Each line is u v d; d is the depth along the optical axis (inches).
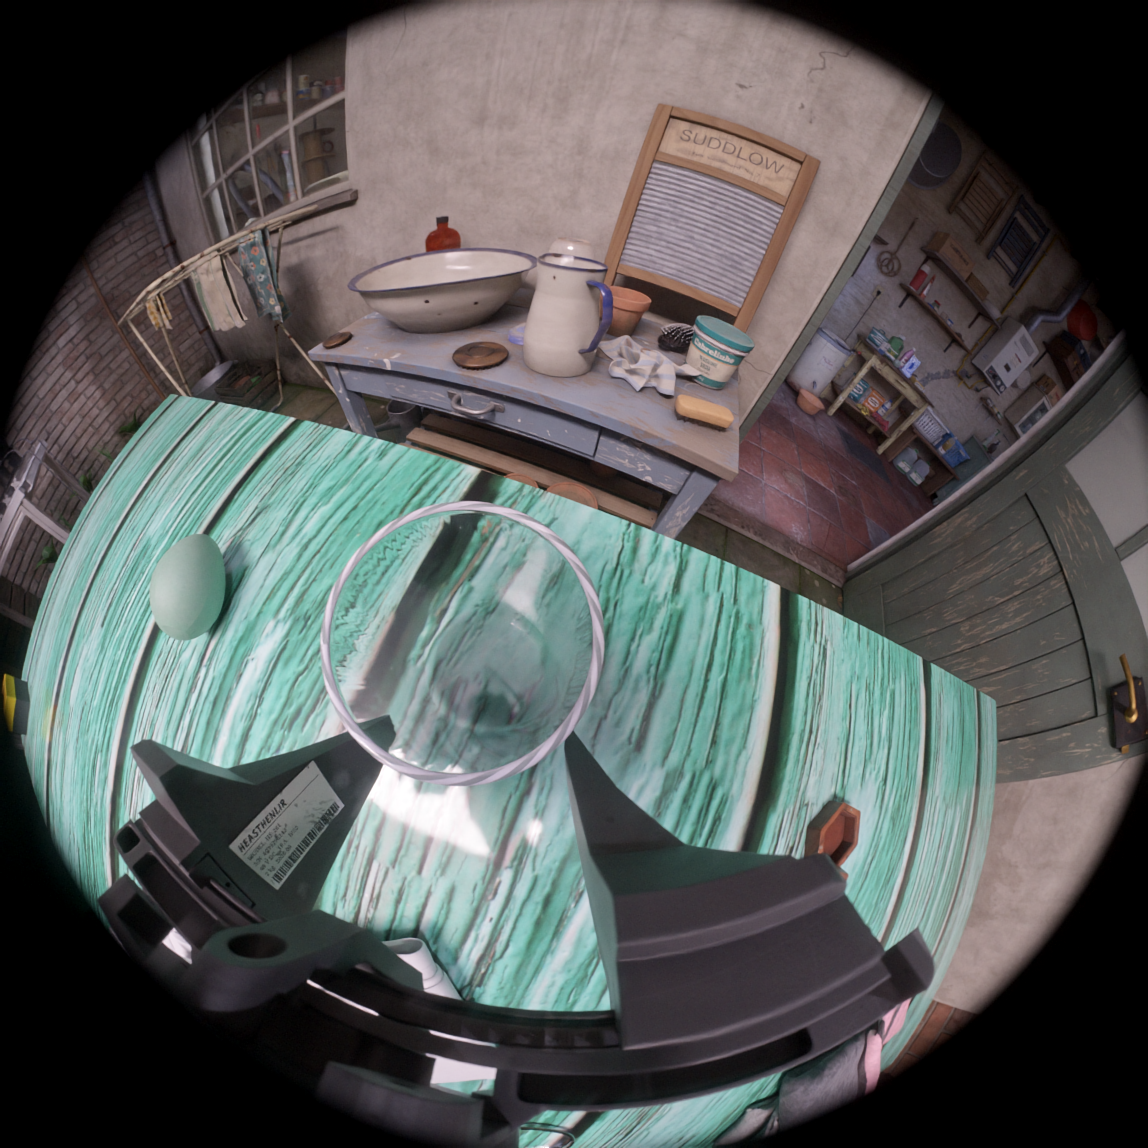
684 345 21.84
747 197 11.17
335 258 22.39
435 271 19.43
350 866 3.74
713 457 16.21
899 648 8.59
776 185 9.46
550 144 11.23
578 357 16.08
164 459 6.43
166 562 3.36
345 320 32.50
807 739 6.63
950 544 24.46
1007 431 44.04
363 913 3.22
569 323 14.05
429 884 4.02
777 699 7.03
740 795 5.83
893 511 65.01
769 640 7.74
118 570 3.94
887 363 54.59
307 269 23.27
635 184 12.70
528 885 4.42
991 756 6.87
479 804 5.08
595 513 8.51
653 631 7.33
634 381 17.70
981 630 16.99
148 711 3.08
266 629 5.48
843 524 54.80
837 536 52.44
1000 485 16.28
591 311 13.92
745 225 13.09
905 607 30.55
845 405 86.19
